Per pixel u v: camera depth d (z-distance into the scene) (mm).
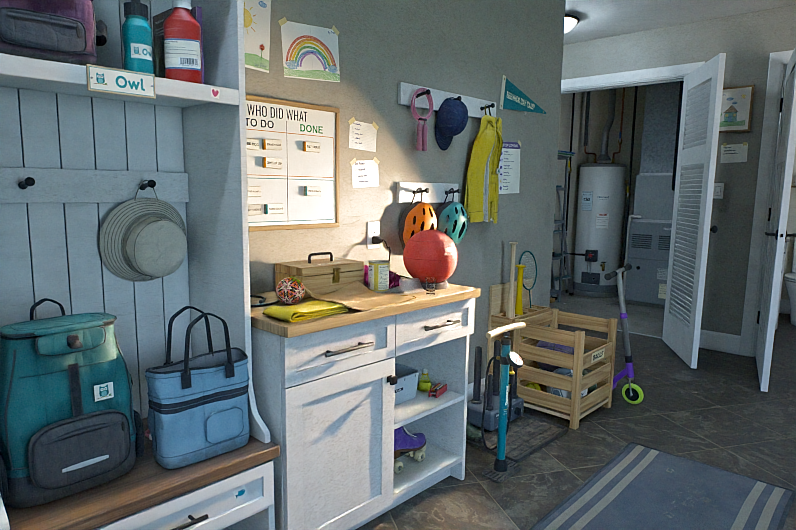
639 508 2100
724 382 3535
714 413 3032
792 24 3757
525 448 2579
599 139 6777
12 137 1411
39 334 1209
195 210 1725
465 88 2735
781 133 3762
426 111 2549
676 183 4300
